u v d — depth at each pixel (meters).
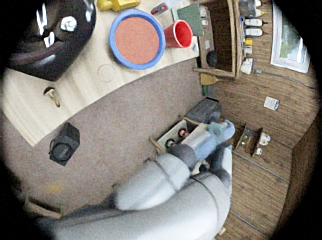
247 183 1.212
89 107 0.983
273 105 1.302
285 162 1.106
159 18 0.313
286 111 1.118
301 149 0.863
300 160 0.792
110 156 1.357
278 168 1.113
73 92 0.247
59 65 0.143
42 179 0.751
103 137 1.204
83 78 0.253
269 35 0.808
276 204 0.751
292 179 0.800
